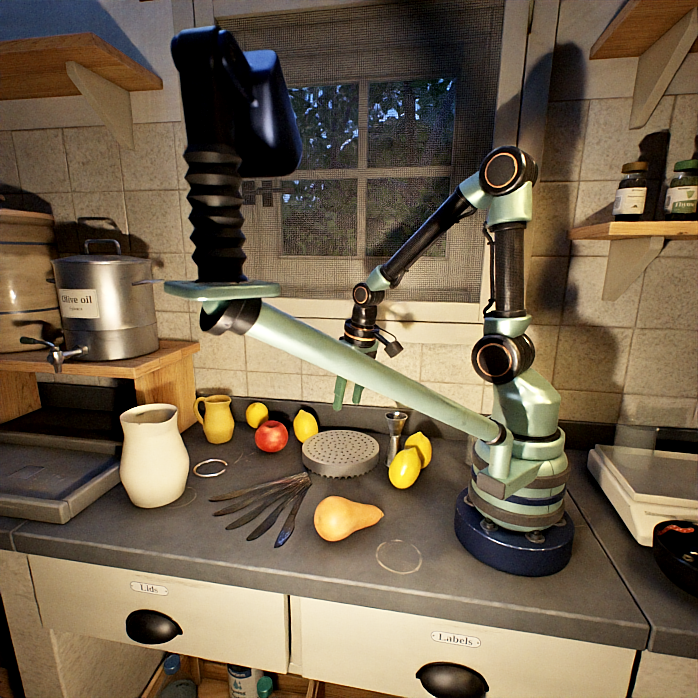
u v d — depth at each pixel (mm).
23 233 887
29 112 1017
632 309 875
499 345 573
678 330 869
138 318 872
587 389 931
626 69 782
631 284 864
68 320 830
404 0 809
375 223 3388
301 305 987
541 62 786
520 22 777
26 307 909
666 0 603
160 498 712
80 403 1170
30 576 715
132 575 649
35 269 914
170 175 987
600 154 819
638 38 708
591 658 536
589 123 810
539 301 905
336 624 599
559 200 851
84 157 1016
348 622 594
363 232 1099
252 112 263
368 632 592
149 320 904
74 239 1074
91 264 797
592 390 930
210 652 658
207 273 249
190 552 614
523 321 565
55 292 964
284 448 944
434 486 794
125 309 846
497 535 587
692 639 490
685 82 771
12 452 891
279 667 639
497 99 815
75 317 821
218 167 235
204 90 225
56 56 789
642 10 628
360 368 333
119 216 1035
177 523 679
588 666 540
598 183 831
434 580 564
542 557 563
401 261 681
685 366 883
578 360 919
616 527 677
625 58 778
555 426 573
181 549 620
